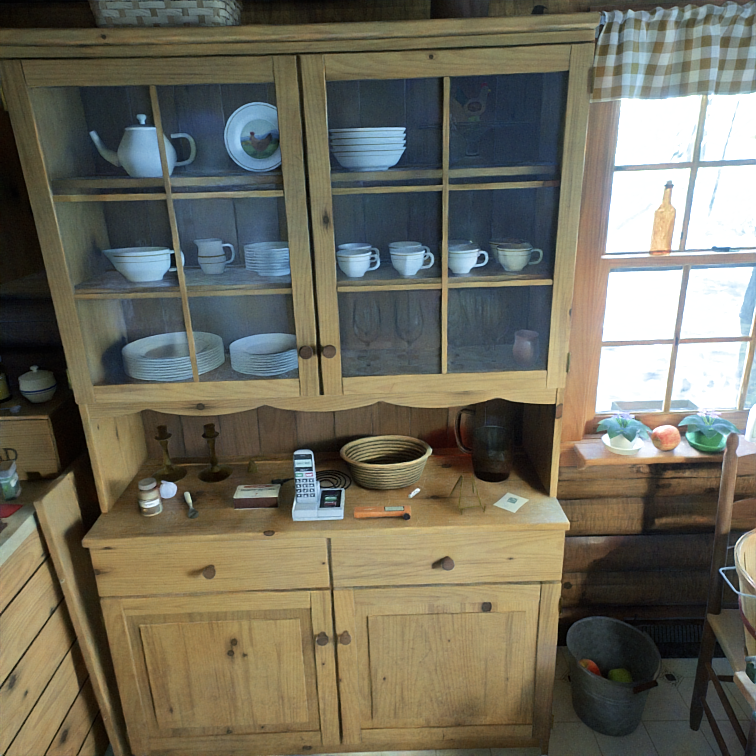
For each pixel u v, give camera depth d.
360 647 1.745
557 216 1.425
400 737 1.853
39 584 1.617
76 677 1.798
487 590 1.675
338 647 1.737
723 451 1.911
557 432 1.631
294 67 1.311
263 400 1.593
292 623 1.708
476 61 1.310
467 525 1.585
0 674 1.454
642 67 1.584
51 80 1.316
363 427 1.968
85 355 1.526
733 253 1.853
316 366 1.540
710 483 2.085
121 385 1.552
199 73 1.313
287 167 1.378
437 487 1.766
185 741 1.848
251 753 1.929
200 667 1.756
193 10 1.337
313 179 1.387
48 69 1.310
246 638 1.723
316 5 1.609
